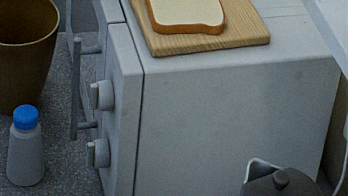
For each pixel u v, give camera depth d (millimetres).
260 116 1292
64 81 1550
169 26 1205
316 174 1410
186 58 1206
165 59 1195
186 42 1206
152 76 1174
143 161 1249
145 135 1225
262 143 1324
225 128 1277
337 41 942
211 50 1232
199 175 1308
